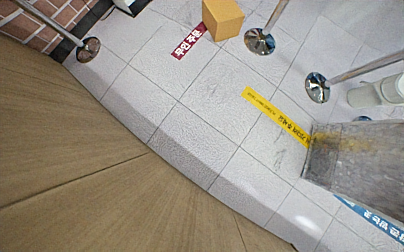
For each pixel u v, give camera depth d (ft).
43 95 1.326
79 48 2.833
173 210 1.362
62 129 1.135
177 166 2.673
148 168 1.842
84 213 0.676
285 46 2.961
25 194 0.579
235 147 2.712
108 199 0.910
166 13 3.058
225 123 2.762
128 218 0.887
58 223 0.560
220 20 2.315
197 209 1.696
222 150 2.706
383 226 2.502
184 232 1.140
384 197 1.252
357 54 2.969
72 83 2.327
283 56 2.930
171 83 2.851
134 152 1.966
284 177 2.641
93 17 2.916
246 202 2.592
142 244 0.760
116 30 3.019
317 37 3.011
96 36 3.010
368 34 3.034
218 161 2.683
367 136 1.503
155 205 1.248
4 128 0.783
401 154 1.236
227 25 2.481
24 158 0.698
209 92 2.829
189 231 1.195
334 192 1.715
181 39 2.966
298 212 2.549
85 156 1.110
